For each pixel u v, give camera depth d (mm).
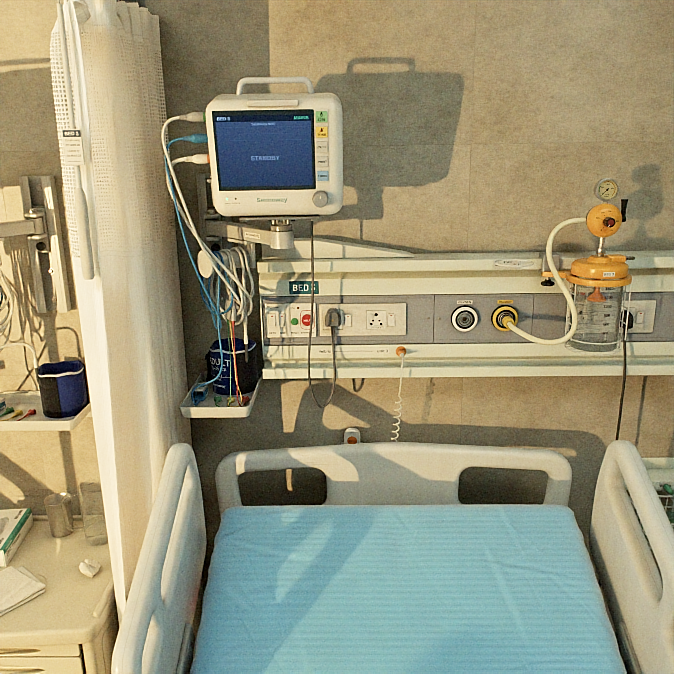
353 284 1762
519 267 1704
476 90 1687
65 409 1792
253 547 1568
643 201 1754
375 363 1836
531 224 1775
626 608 1431
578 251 1793
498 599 1456
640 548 1407
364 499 1823
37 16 1658
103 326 1412
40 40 1673
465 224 1778
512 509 1637
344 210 1774
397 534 1593
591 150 1721
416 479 1804
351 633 1403
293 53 1671
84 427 1959
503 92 1687
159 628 1282
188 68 1685
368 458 1789
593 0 1626
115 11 1337
